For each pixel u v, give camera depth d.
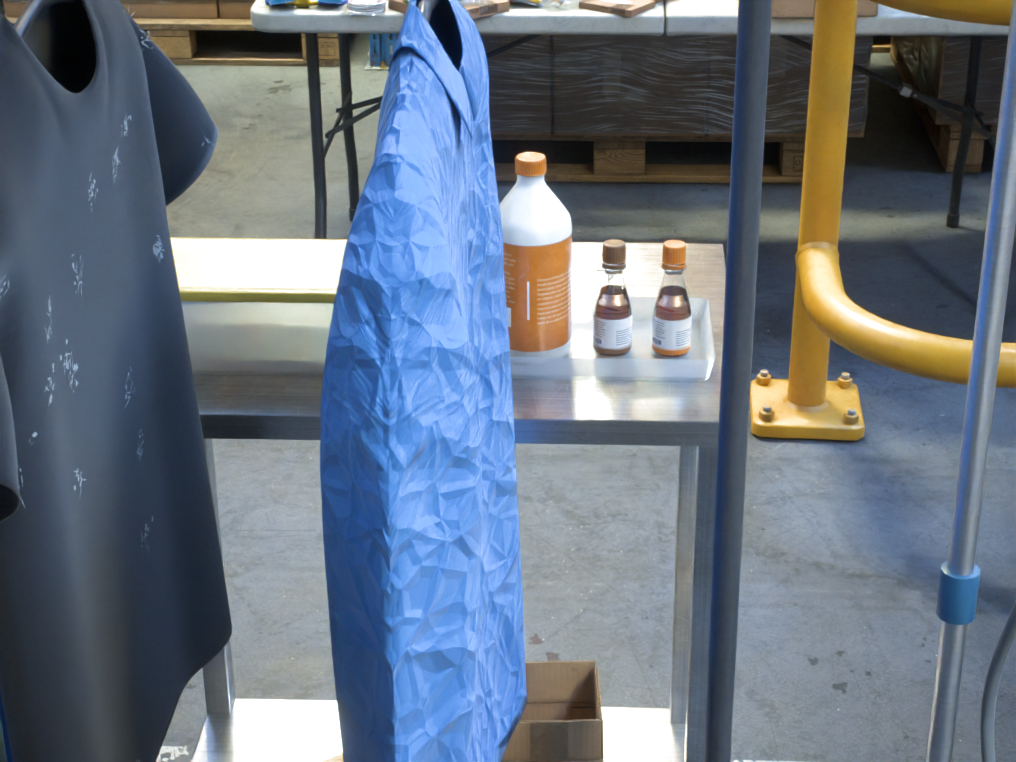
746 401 1.524
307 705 2.633
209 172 5.299
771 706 2.956
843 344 3.373
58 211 1.387
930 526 3.463
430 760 1.308
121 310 1.565
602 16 3.976
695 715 2.092
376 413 1.213
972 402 1.602
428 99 1.295
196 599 1.812
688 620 2.509
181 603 1.787
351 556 1.266
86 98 1.445
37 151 1.335
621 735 2.563
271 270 1.999
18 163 1.299
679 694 2.564
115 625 1.562
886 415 3.877
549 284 1.962
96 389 1.493
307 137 5.579
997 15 2.962
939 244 4.746
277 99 5.929
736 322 1.488
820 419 3.790
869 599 3.238
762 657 3.080
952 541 1.670
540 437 1.910
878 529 3.454
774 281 4.536
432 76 1.314
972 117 4.669
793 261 4.652
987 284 1.552
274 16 4.012
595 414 1.907
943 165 5.274
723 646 1.627
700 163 5.333
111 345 1.536
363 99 5.922
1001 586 3.273
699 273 2.247
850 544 3.406
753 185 1.437
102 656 1.523
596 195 5.100
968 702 2.963
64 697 1.431
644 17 3.972
